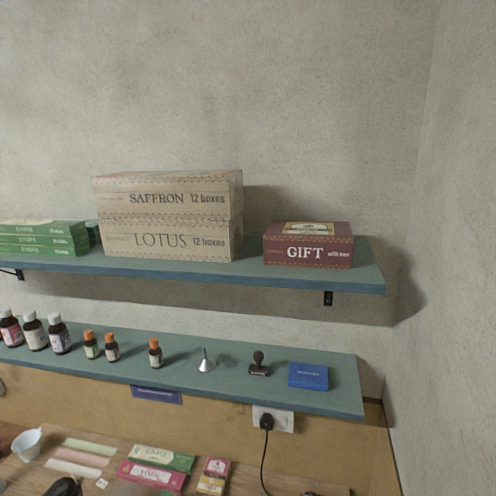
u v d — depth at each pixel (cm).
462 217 42.0
